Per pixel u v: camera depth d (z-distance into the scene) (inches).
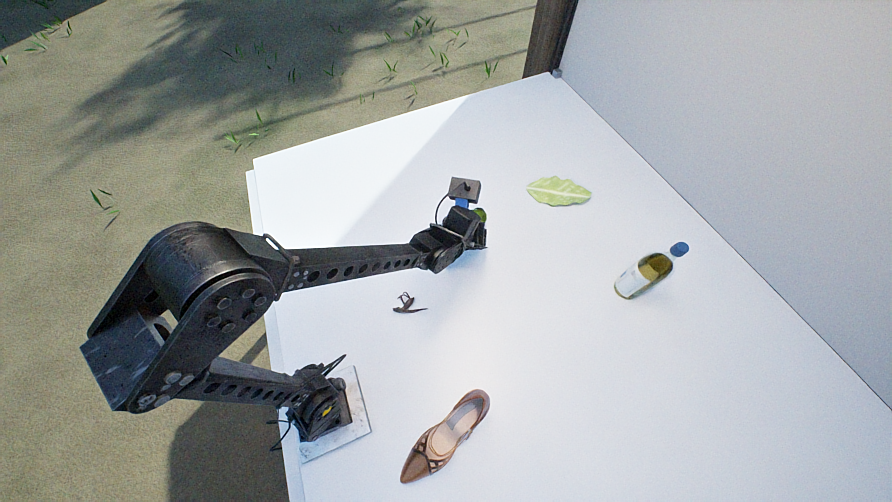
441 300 31.88
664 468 24.51
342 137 44.08
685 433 25.63
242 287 9.08
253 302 9.73
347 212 37.63
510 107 46.30
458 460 25.17
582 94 46.65
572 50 45.31
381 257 16.79
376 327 30.69
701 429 25.73
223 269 8.75
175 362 8.71
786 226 28.59
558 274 32.95
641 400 26.93
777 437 25.27
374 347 29.75
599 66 41.89
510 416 26.62
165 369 8.57
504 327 30.36
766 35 25.11
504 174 39.92
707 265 32.99
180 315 8.37
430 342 29.85
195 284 8.35
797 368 27.78
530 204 37.50
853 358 27.25
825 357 28.16
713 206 34.34
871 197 22.84
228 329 9.45
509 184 39.09
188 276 8.47
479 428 26.24
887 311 24.15
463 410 24.86
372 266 16.50
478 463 25.04
